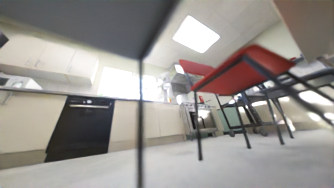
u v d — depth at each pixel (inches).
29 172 25.99
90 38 10.40
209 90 26.59
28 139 40.38
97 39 10.57
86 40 10.55
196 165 16.98
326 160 13.22
